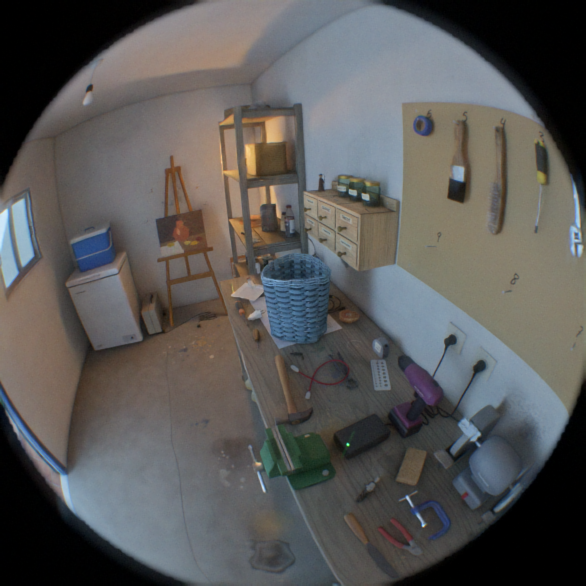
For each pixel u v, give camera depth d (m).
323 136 1.305
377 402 0.879
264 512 1.228
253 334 1.212
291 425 0.829
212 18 0.670
